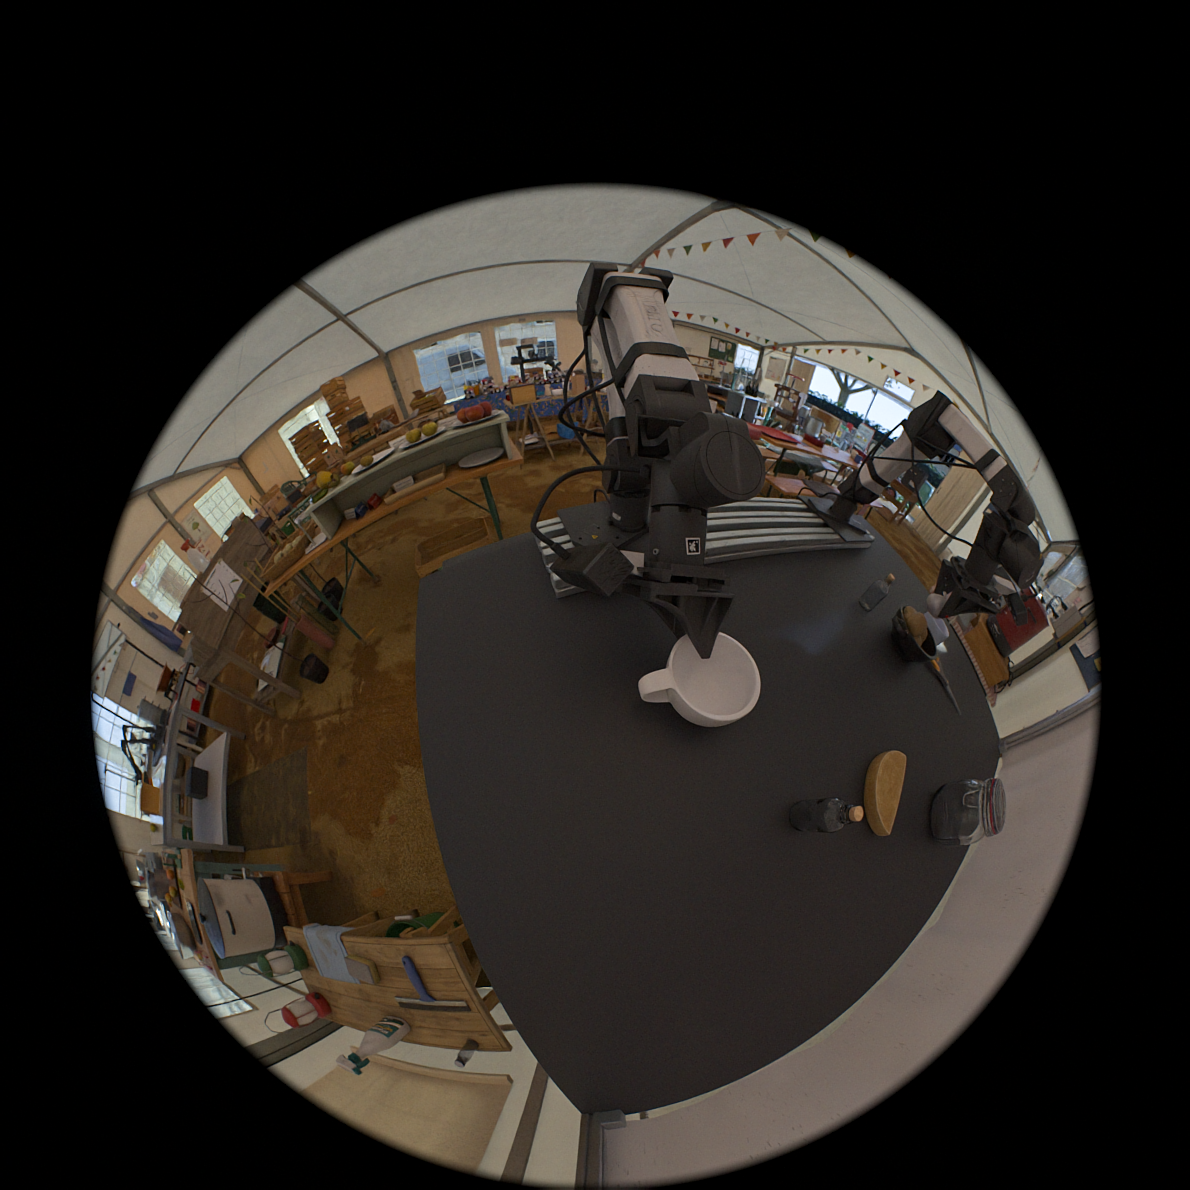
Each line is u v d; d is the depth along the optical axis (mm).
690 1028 154
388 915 815
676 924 223
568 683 342
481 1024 314
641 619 380
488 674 350
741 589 407
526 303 1569
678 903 234
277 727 1204
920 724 295
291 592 1857
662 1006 174
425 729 319
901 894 182
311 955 302
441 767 299
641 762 301
